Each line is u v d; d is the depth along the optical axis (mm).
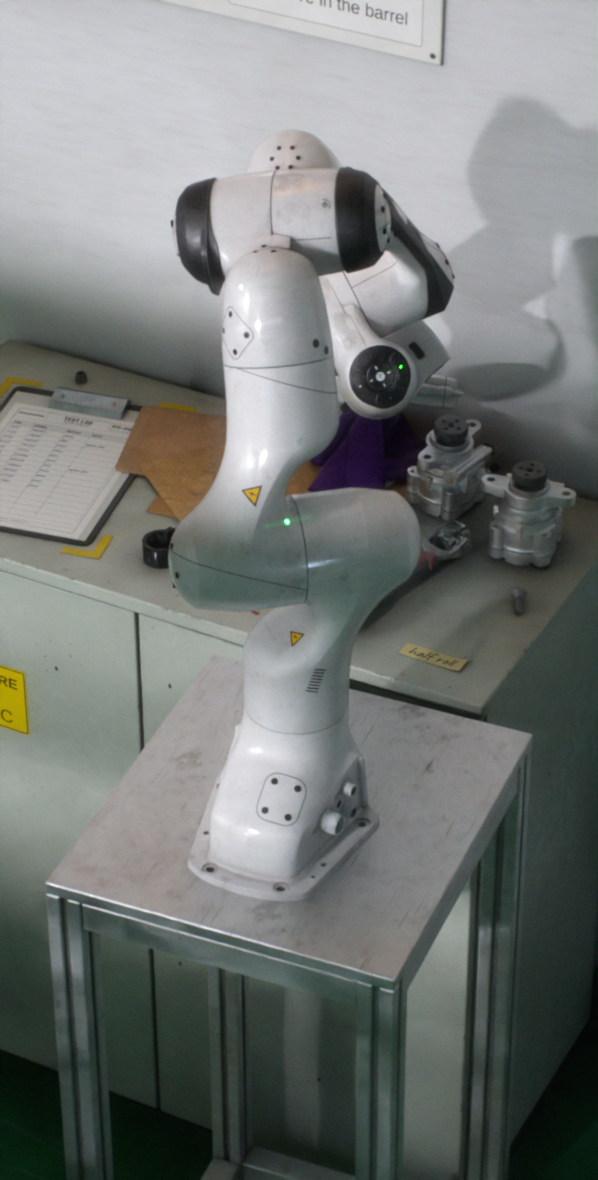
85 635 3483
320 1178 3706
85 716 3559
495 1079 3459
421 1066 3612
